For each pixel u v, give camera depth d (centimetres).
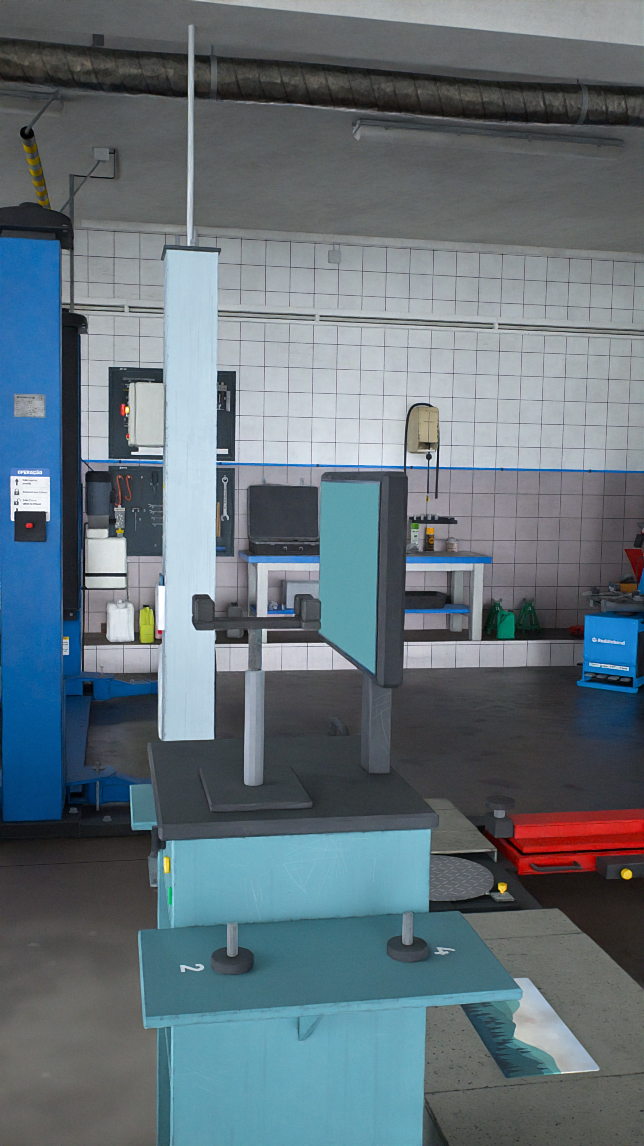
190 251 379.4
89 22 396.8
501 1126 219.2
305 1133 169.4
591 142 619.5
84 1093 261.6
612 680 799.0
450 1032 256.1
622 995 276.1
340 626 191.3
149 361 863.8
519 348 920.5
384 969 149.6
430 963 151.7
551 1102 228.0
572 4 402.5
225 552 887.8
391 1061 171.0
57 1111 254.0
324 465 894.2
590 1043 252.2
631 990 278.9
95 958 334.5
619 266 930.5
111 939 348.4
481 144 608.7
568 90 446.4
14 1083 265.4
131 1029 292.1
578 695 760.0
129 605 828.5
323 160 674.5
